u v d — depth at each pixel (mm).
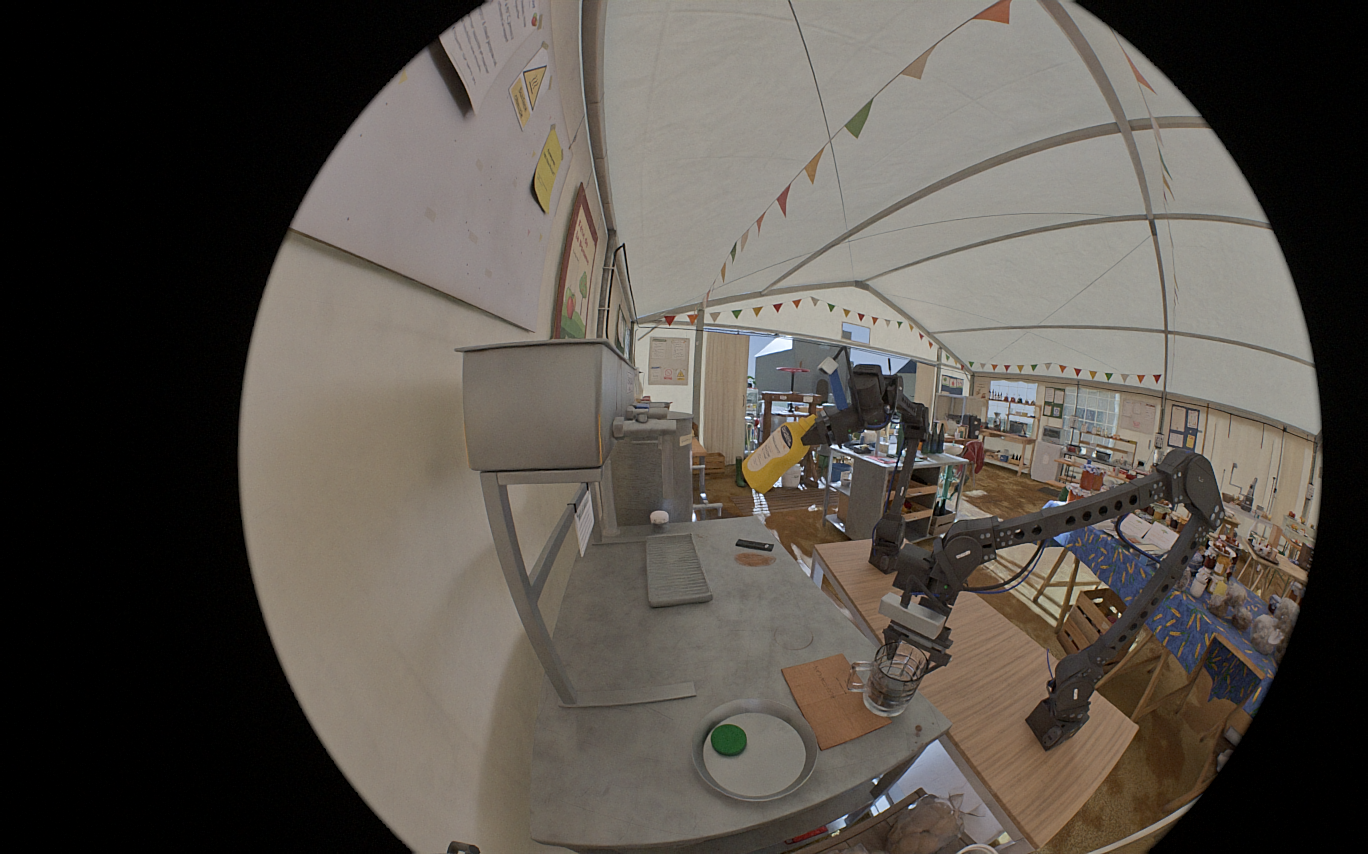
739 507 3392
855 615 805
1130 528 1025
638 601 630
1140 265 1474
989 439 6854
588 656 439
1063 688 280
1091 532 1148
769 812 220
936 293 4634
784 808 226
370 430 144
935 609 409
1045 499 3988
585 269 1047
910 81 544
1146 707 394
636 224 1464
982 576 2076
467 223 230
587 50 209
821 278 4608
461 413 359
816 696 421
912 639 403
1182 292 1176
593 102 423
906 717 367
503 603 442
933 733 327
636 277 2413
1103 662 256
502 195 291
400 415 201
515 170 290
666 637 535
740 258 2727
